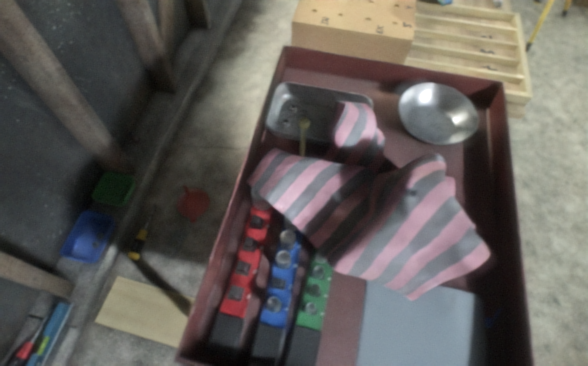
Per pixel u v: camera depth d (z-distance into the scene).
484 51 0.767
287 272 0.476
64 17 0.877
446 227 0.362
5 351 0.909
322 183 0.460
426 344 0.439
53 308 0.970
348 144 0.525
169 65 1.273
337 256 0.412
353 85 0.657
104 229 1.083
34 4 0.788
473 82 0.612
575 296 1.264
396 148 0.587
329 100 0.616
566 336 1.197
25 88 0.811
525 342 0.405
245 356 0.431
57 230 1.006
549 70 1.834
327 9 0.667
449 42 0.781
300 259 0.491
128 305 1.032
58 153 0.950
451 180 0.534
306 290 0.463
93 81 1.026
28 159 0.858
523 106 0.701
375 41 0.645
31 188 0.883
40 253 0.960
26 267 0.809
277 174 0.475
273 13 1.741
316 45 0.683
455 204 0.377
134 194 1.148
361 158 0.528
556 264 1.321
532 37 1.849
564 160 1.555
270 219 0.515
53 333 0.916
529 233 1.382
